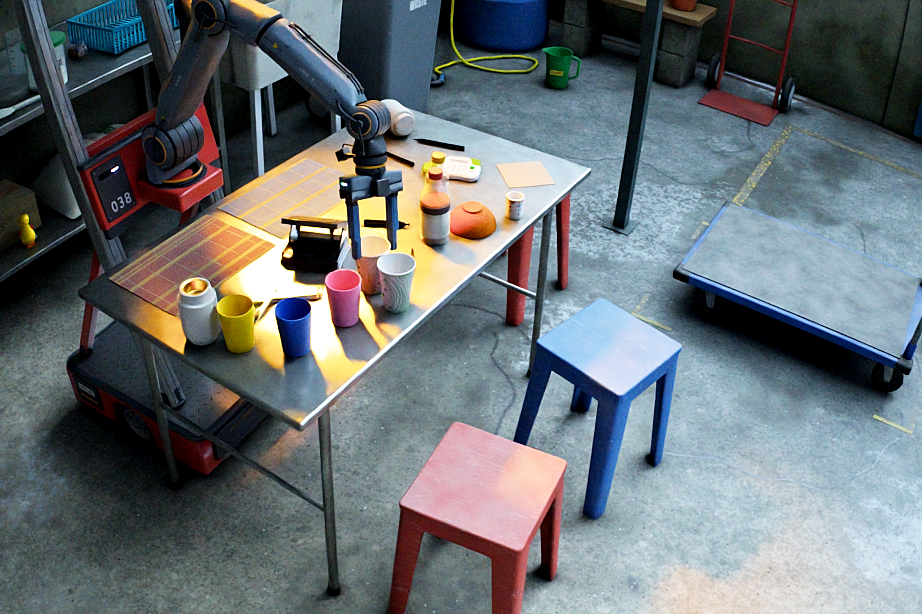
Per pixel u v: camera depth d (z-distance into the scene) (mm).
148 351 2034
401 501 1791
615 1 4562
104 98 3226
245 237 2022
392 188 1775
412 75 3956
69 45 2825
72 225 2784
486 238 2061
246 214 2102
